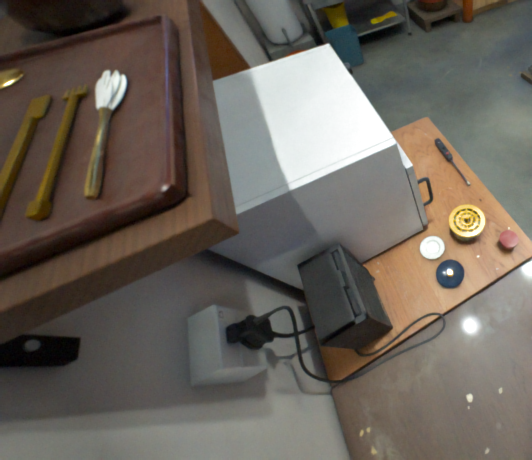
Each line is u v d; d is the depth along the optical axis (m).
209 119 0.207
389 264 0.710
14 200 0.154
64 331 0.224
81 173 0.162
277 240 0.472
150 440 0.241
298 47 2.537
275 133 0.475
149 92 0.204
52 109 0.198
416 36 2.884
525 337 0.605
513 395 0.549
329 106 0.508
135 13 0.296
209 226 0.151
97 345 0.240
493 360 0.584
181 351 0.310
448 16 3.068
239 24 1.949
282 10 2.316
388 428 0.530
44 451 0.184
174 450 0.255
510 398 0.547
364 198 0.512
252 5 2.225
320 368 0.581
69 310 0.144
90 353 0.233
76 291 0.138
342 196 0.476
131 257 0.140
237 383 0.360
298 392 0.470
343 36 2.371
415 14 2.905
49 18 0.251
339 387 0.570
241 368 0.336
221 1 1.729
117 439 0.221
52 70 0.228
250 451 0.328
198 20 0.313
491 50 2.675
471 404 0.545
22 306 0.129
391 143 0.449
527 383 0.559
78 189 0.156
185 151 0.177
